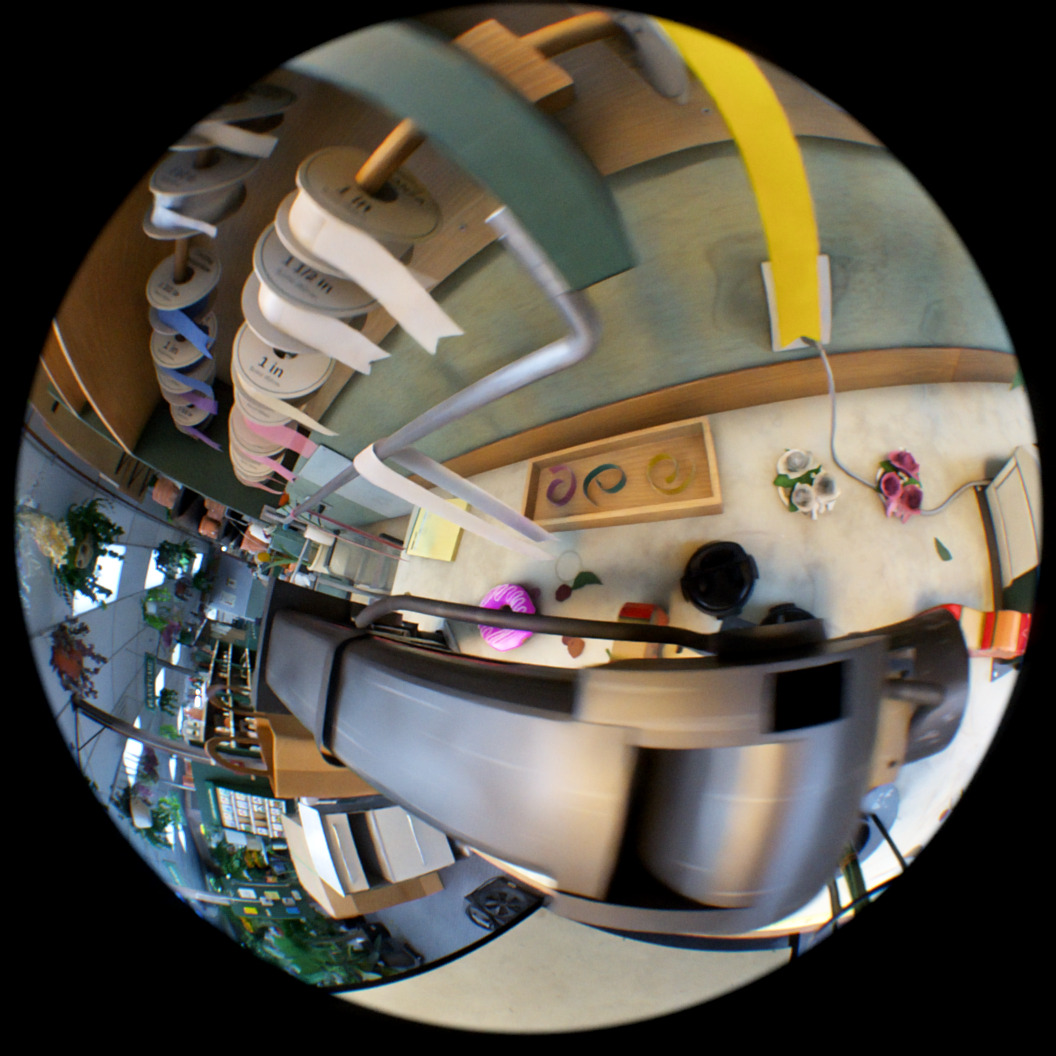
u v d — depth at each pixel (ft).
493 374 0.399
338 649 0.295
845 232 0.271
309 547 3.395
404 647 0.293
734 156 0.267
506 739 0.172
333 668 0.287
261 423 0.717
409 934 2.367
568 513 1.514
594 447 1.476
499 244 0.719
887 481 0.569
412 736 0.204
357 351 0.495
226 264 0.537
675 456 1.256
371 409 1.626
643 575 1.188
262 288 0.332
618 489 1.363
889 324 0.421
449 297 0.928
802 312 0.267
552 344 0.339
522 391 1.384
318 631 0.338
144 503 4.699
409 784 0.185
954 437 0.336
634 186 0.470
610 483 1.424
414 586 2.170
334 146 0.283
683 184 0.418
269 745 1.014
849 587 0.646
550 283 0.219
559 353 0.334
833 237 0.318
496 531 0.949
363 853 2.467
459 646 1.661
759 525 0.952
